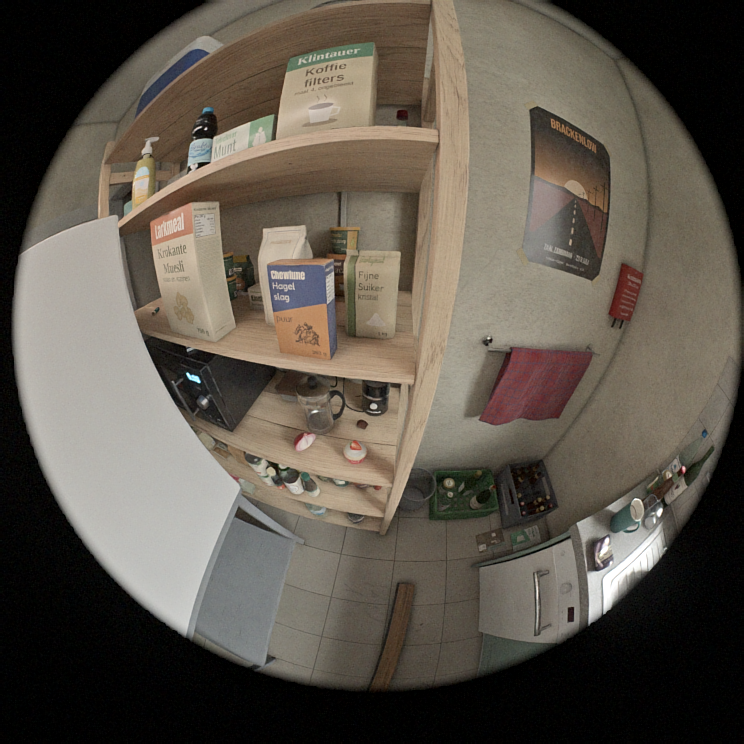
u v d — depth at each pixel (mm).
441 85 133
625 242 450
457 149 171
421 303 648
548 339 698
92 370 96
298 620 285
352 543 812
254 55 130
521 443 996
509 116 380
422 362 292
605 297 574
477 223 569
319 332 313
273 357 329
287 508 885
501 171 481
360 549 779
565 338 684
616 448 492
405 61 213
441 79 128
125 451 123
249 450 528
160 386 224
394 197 570
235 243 680
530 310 661
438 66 120
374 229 620
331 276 299
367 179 397
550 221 515
